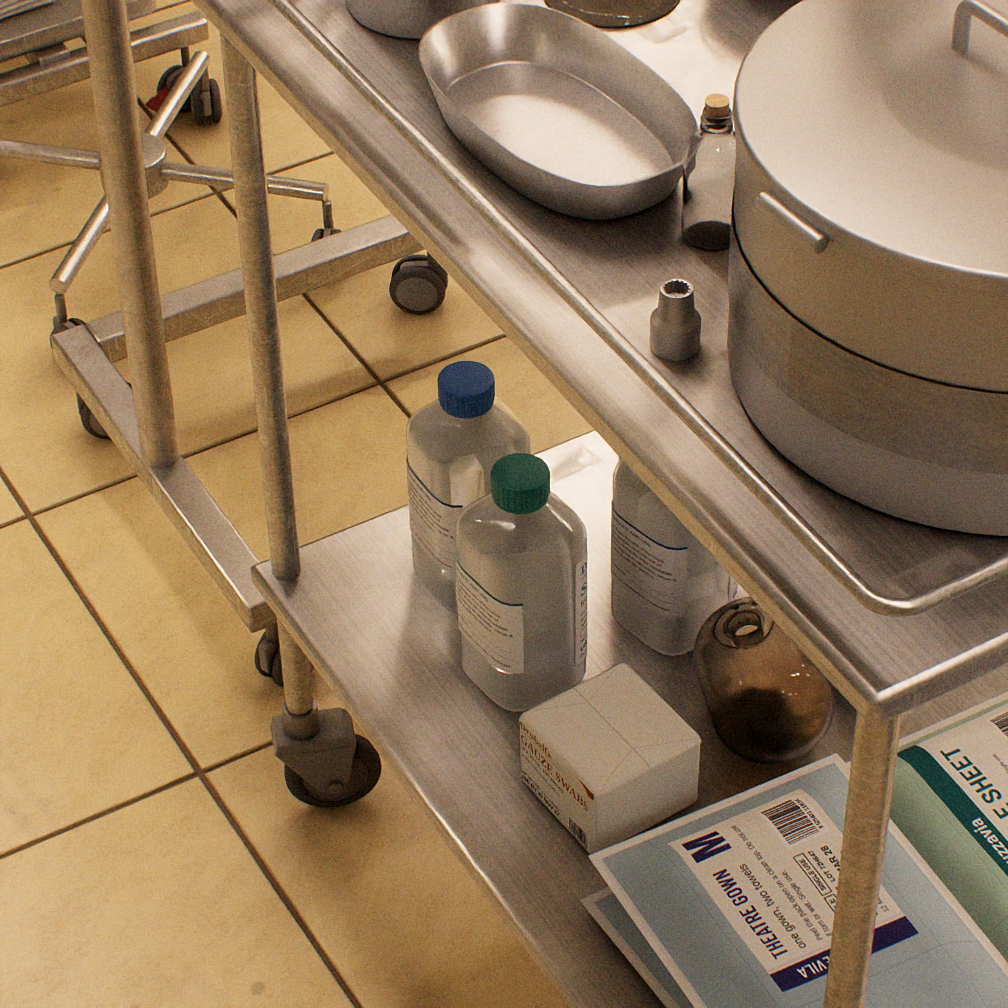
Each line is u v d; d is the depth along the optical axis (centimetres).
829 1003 160.0
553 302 164.0
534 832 209.0
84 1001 234.7
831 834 199.2
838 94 146.6
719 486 151.3
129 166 242.7
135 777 254.4
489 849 207.8
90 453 289.3
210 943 239.4
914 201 139.4
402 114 170.8
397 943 239.1
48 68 323.9
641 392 157.5
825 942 191.9
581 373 158.9
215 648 267.0
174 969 237.2
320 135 180.6
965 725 211.7
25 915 242.0
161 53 330.6
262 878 244.9
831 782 205.1
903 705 140.2
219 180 308.1
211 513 261.6
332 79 182.8
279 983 235.9
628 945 198.9
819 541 140.5
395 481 285.0
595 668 222.1
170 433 264.5
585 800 203.5
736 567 147.6
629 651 223.4
